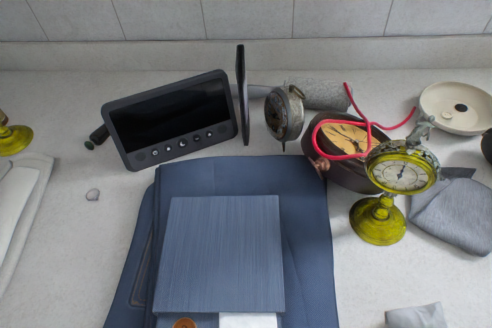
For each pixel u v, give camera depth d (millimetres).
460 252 422
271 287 355
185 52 650
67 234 479
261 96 596
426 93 573
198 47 639
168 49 649
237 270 368
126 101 473
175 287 362
